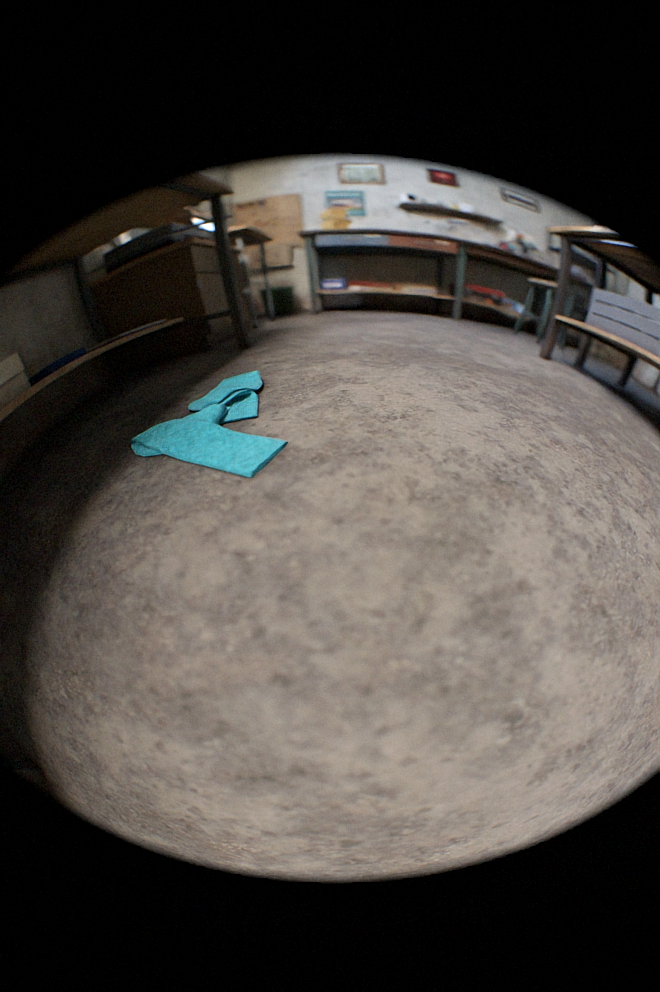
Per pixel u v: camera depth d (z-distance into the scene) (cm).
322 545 19.7
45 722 6.7
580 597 15.0
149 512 22.7
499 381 41.3
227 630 15.7
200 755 9.2
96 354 30.5
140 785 5.4
